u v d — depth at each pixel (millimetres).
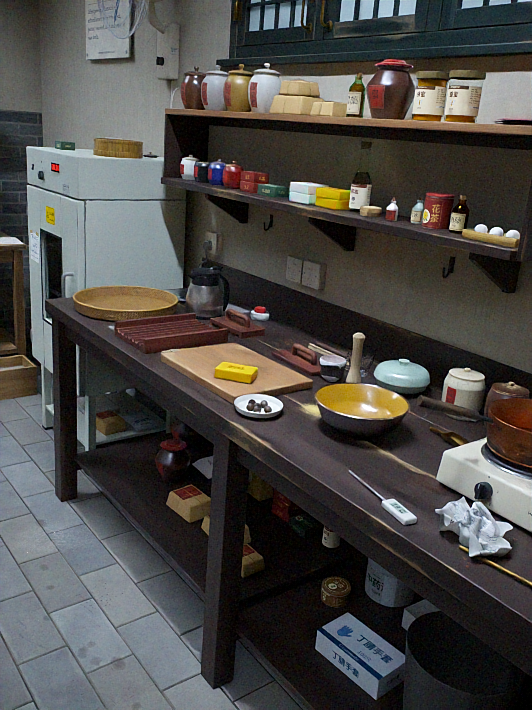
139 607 2253
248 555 2154
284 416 1709
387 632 1934
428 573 1194
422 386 1892
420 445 1606
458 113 1659
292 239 2472
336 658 1789
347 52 2103
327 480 1410
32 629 2126
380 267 2143
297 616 1968
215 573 1853
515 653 1128
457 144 1840
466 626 1204
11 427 3453
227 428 1666
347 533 1429
